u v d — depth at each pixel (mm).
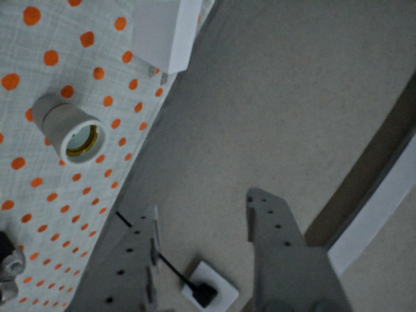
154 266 87
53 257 308
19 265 193
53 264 316
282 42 350
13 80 155
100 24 186
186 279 408
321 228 341
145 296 62
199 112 409
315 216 344
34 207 235
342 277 331
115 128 274
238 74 379
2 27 130
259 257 59
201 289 394
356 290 323
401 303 297
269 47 358
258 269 61
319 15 327
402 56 288
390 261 304
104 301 59
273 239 78
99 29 188
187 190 426
